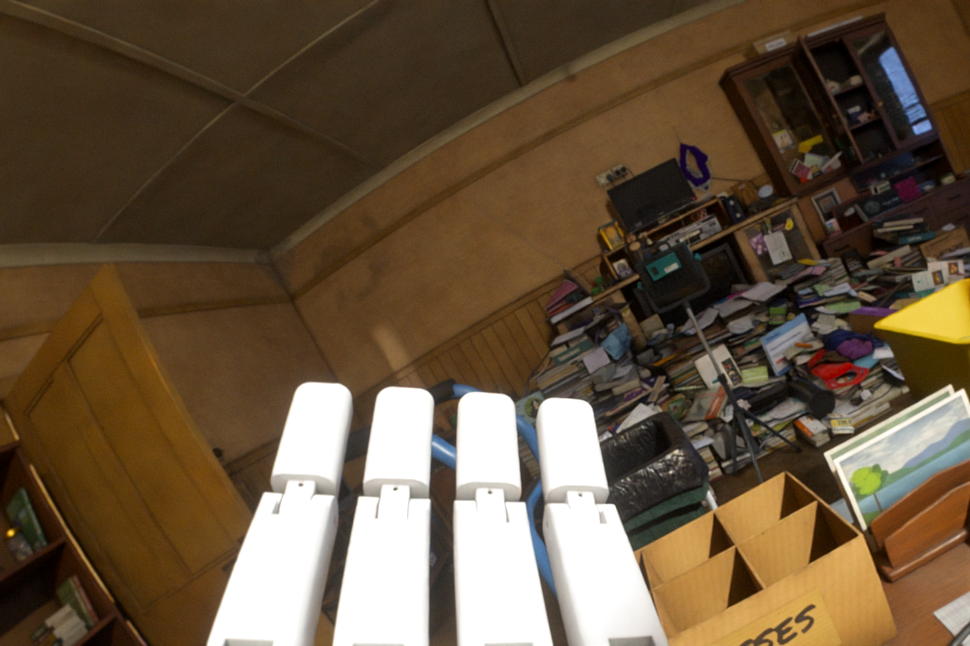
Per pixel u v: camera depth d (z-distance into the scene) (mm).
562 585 106
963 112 3759
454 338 4101
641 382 3362
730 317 3506
